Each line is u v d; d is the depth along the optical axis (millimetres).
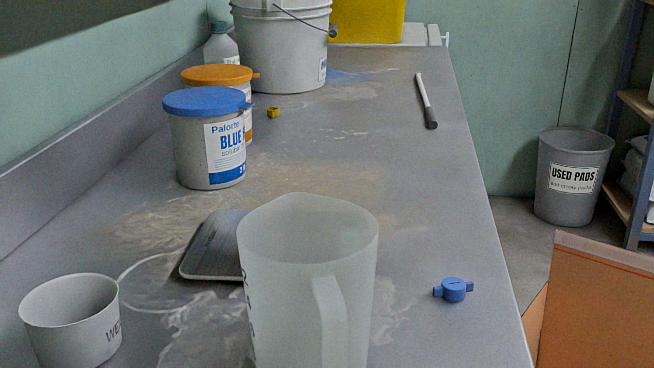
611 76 2611
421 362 561
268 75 1389
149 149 1080
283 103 1343
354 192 906
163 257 737
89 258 736
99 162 954
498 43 2610
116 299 563
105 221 825
